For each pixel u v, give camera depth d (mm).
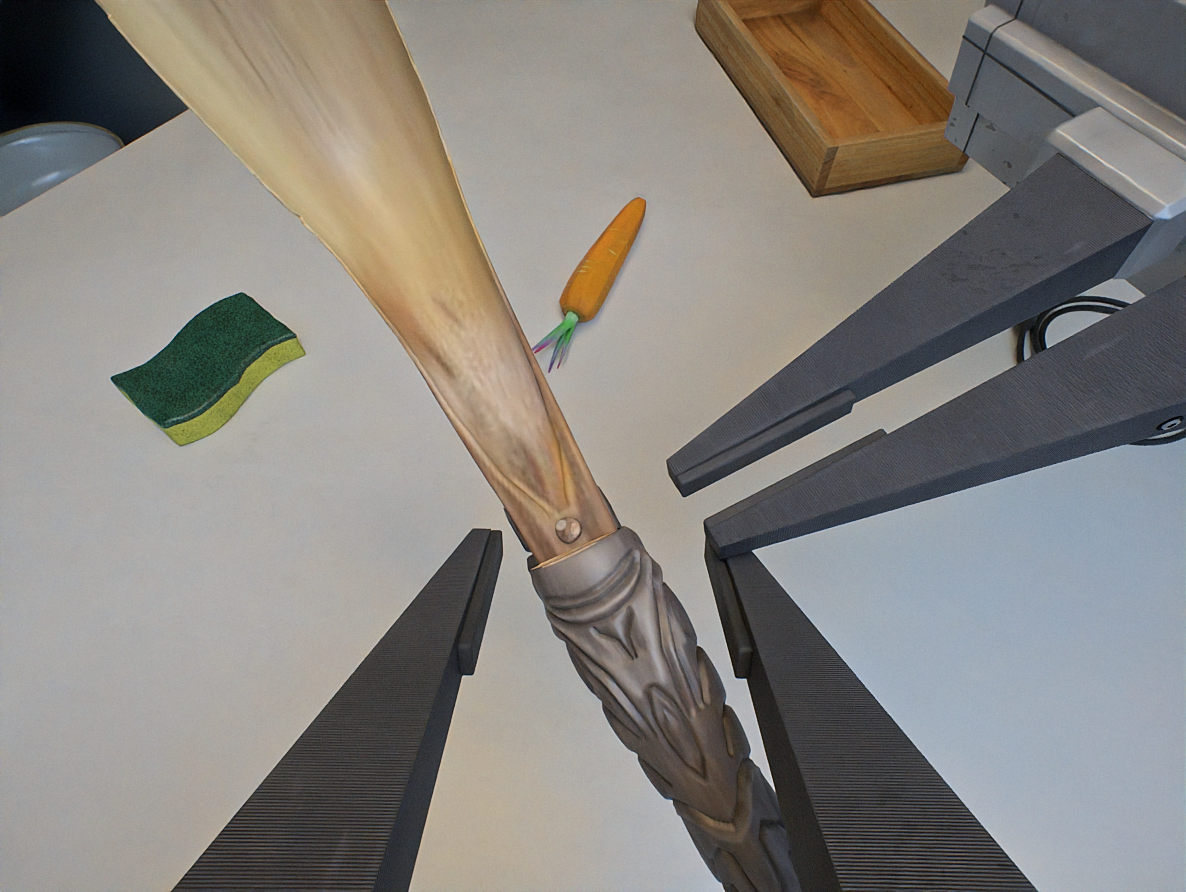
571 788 358
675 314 541
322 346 520
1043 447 101
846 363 113
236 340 488
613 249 540
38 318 532
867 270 570
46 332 524
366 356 515
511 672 390
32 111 1040
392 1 808
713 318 539
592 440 476
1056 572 426
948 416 106
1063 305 551
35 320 531
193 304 542
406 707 79
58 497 448
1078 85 128
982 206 617
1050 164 122
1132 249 118
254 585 417
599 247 539
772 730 82
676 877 337
